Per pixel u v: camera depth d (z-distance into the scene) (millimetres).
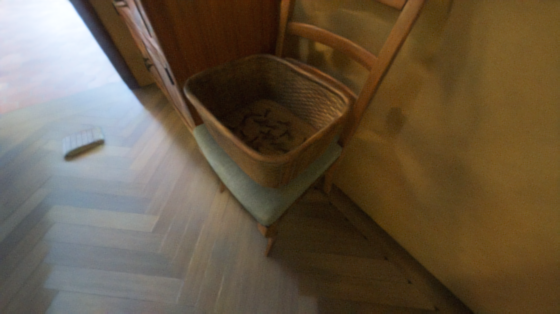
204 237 864
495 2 352
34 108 1380
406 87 539
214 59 712
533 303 547
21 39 2100
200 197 987
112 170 1071
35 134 1221
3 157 1099
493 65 390
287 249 845
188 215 925
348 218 946
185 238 858
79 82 1612
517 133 410
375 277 790
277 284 762
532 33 336
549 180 406
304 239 875
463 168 523
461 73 435
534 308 551
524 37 345
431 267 792
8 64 1756
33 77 1634
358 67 625
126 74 1480
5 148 1141
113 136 1235
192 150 1186
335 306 724
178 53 620
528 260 506
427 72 484
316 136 411
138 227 881
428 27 442
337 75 705
